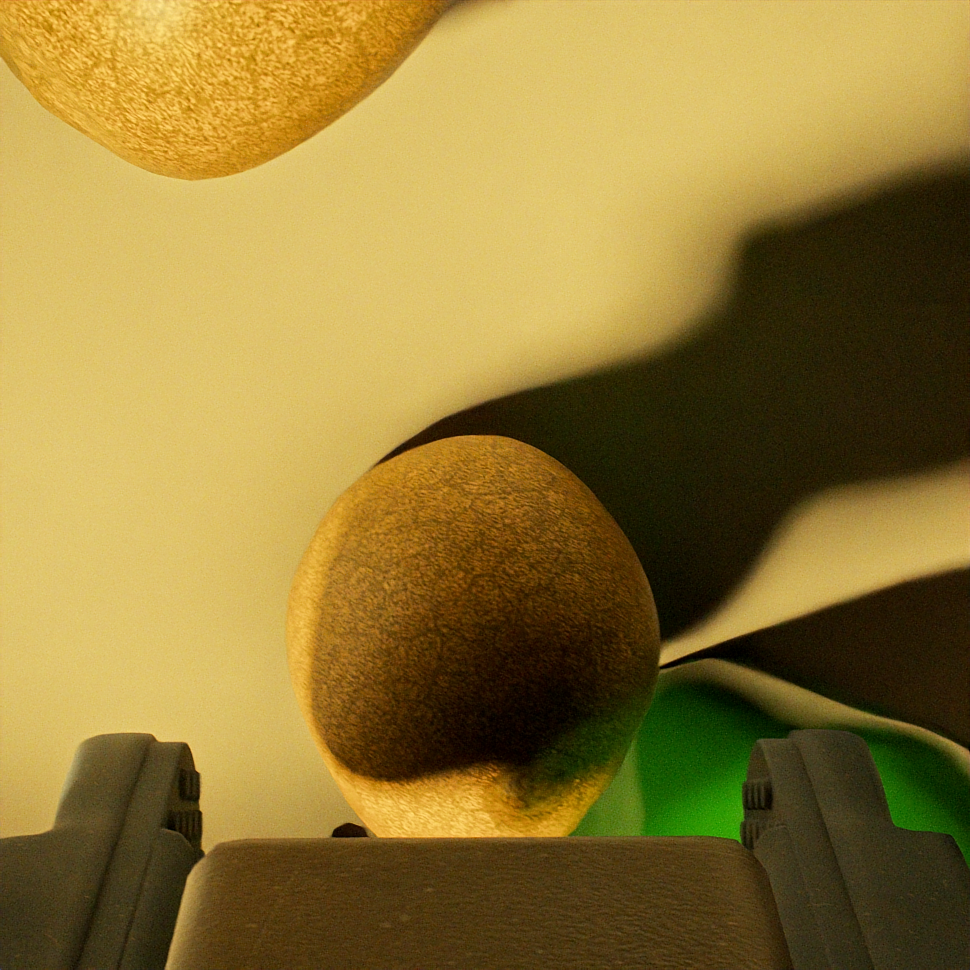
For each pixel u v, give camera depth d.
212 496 0.270
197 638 0.282
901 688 0.347
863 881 0.180
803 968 0.170
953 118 0.285
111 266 0.246
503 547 0.248
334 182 0.252
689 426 0.296
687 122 0.268
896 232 0.292
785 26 0.266
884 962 0.168
